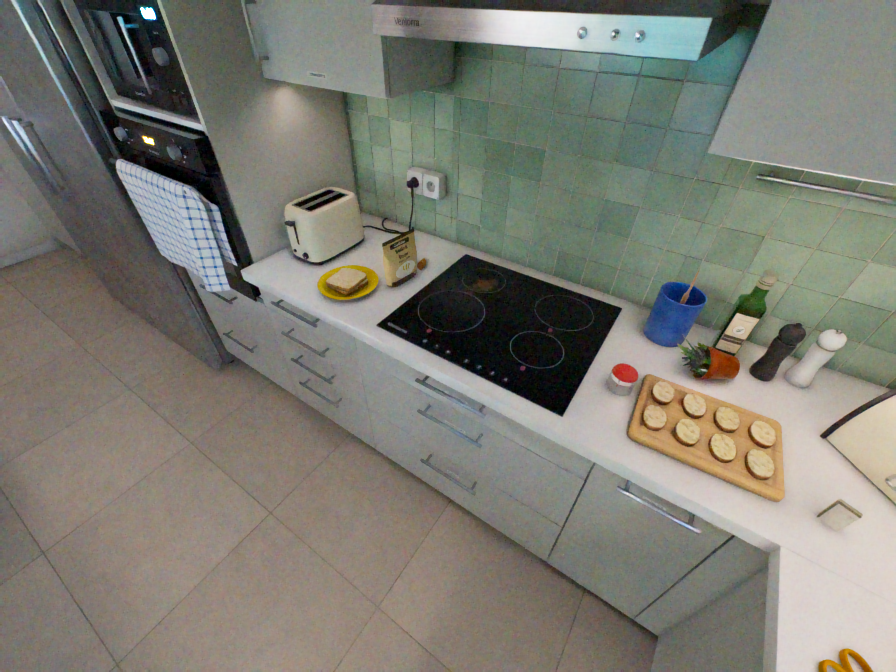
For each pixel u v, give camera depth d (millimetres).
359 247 1541
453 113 1281
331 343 1408
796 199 919
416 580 1483
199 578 1481
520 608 1420
